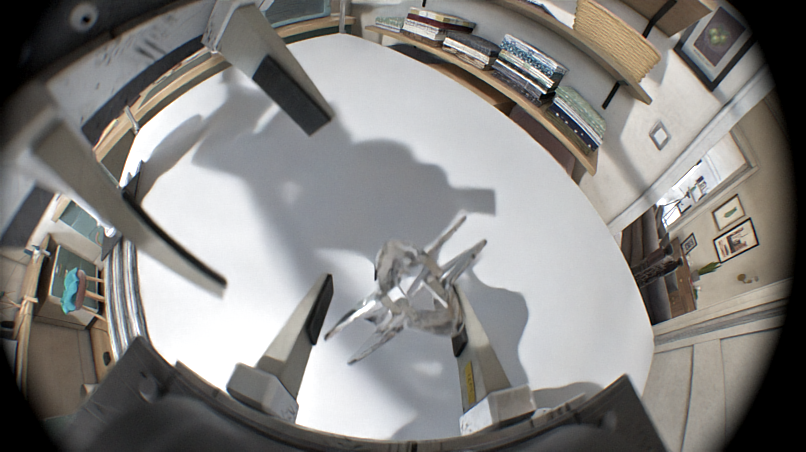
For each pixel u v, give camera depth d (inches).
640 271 16.26
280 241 10.11
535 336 8.89
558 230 12.69
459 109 18.11
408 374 7.79
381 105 16.71
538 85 18.25
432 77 21.27
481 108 19.07
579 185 28.10
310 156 13.05
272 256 9.67
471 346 2.41
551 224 12.85
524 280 10.55
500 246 11.47
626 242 37.02
